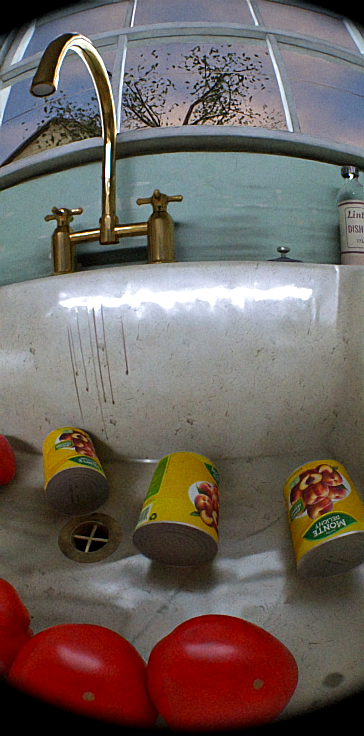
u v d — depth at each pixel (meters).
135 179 0.379
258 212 0.395
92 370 0.331
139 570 0.192
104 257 0.416
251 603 0.152
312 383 0.336
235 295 0.306
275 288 0.303
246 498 0.287
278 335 0.318
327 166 0.363
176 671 0.064
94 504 0.263
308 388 0.338
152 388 0.338
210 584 0.177
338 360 0.325
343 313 0.306
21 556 0.183
